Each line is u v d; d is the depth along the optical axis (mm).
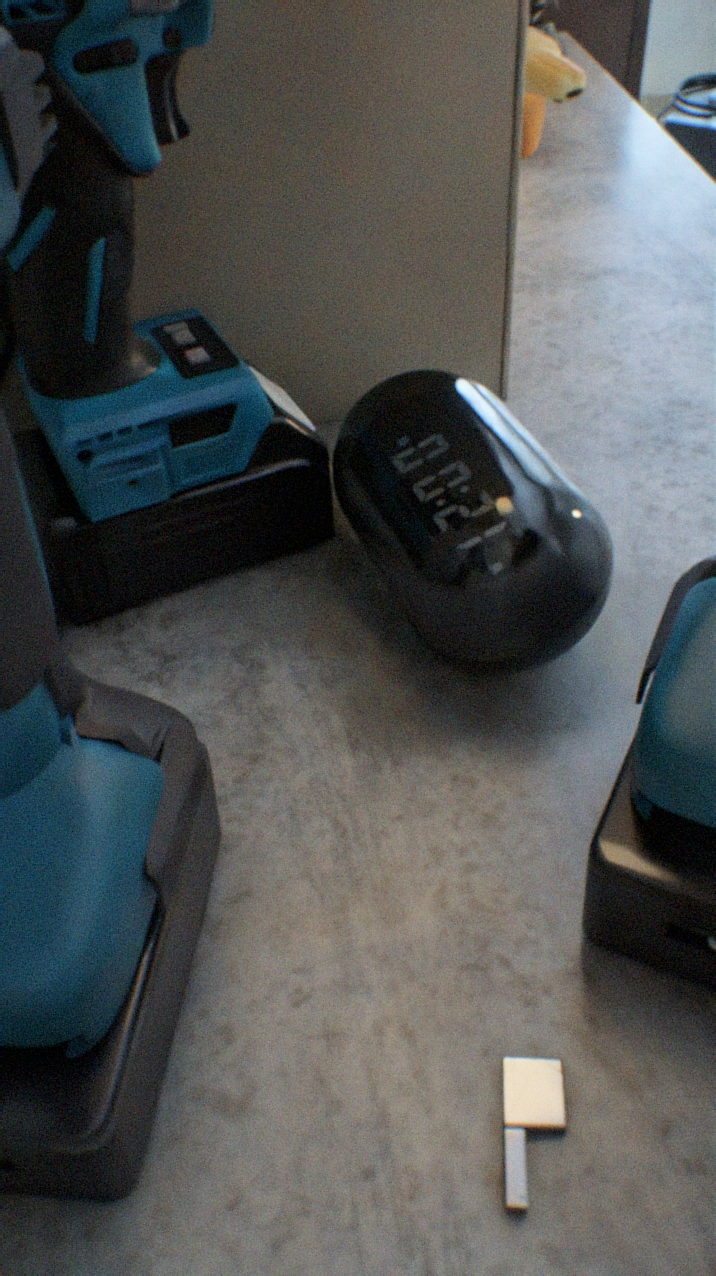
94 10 296
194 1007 299
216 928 317
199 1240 256
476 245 463
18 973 229
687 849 281
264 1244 255
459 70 414
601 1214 258
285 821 344
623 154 743
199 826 305
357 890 325
